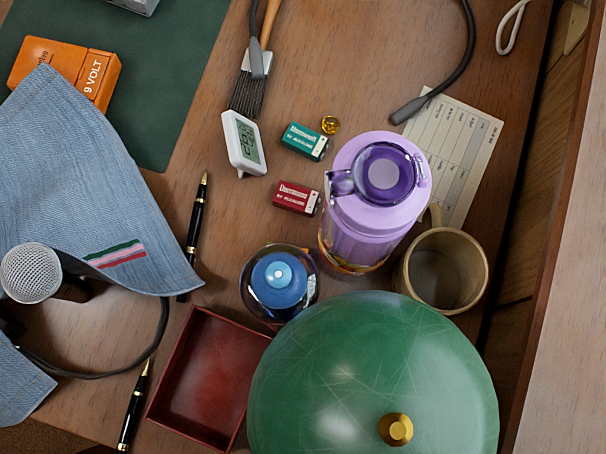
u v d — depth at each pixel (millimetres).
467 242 588
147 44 722
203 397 634
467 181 691
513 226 705
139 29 726
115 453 612
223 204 682
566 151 482
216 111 706
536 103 759
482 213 684
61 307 655
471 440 305
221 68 718
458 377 312
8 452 1326
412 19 736
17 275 501
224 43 725
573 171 468
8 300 655
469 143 701
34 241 532
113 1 721
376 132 433
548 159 644
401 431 276
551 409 428
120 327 651
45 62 658
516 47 730
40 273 508
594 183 465
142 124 700
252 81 702
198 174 689
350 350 312
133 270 628
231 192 685
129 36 724
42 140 685
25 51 683
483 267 579
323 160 695
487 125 706
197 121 703
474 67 723
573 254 452
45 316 652
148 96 707
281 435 317
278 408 322
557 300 445
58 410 631
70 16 729
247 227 677
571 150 475
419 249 654
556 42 742
